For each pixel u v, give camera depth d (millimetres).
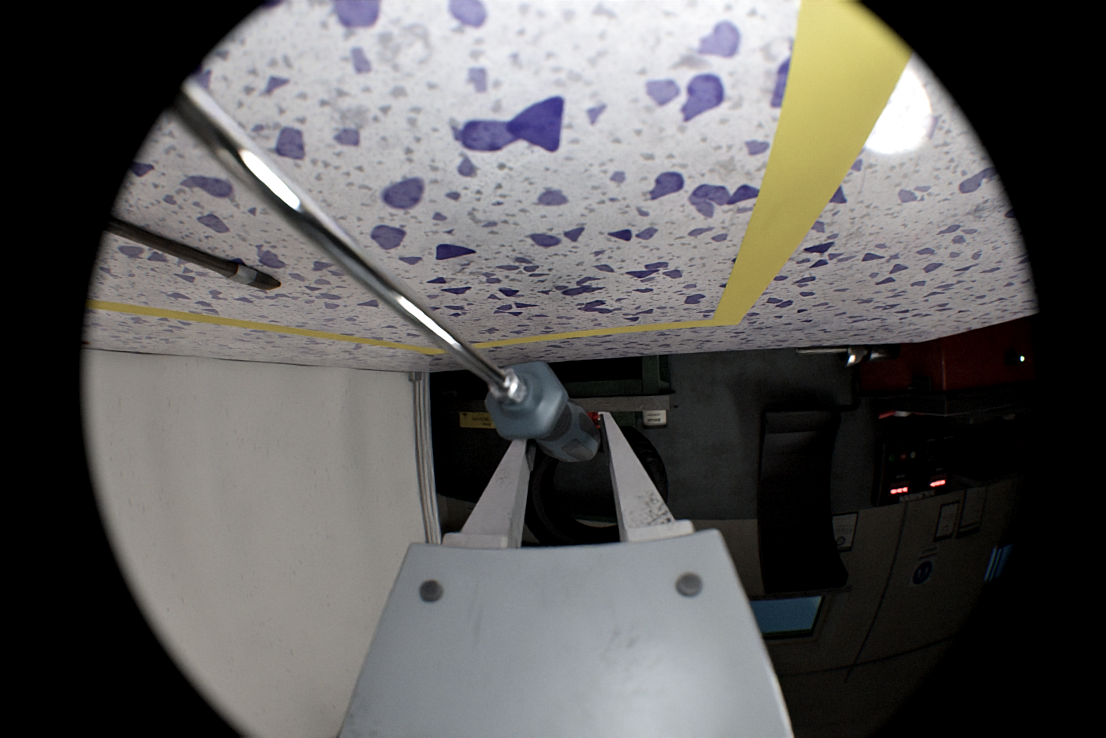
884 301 188
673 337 415
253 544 361
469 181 91
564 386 888
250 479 387
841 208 86
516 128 68
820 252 129
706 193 97
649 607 55
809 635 1106
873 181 63
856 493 1023
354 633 504
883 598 831
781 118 53
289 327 237
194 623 178
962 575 574
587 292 222
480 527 104
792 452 1147
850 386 1076
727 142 68
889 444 755
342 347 372
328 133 53
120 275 52
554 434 133
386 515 705
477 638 51
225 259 94
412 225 114
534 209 112
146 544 152
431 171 82
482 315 273
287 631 356
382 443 727
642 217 119
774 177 79
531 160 83
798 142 60
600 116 64
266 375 438
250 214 72
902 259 109
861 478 1019
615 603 57
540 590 62
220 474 324
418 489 813
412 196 94
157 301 98
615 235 136
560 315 287
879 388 744
